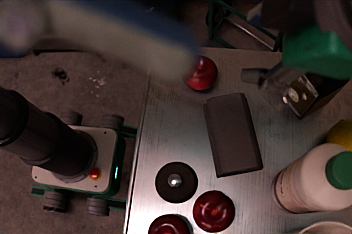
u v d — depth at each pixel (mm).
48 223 1296
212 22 1436
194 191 424
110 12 65
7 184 1384
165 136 465
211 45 1569
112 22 66
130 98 1500
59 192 1016
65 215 1305
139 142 463
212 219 371
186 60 73
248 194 421
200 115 473
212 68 453
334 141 385
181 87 494
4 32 63
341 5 122
